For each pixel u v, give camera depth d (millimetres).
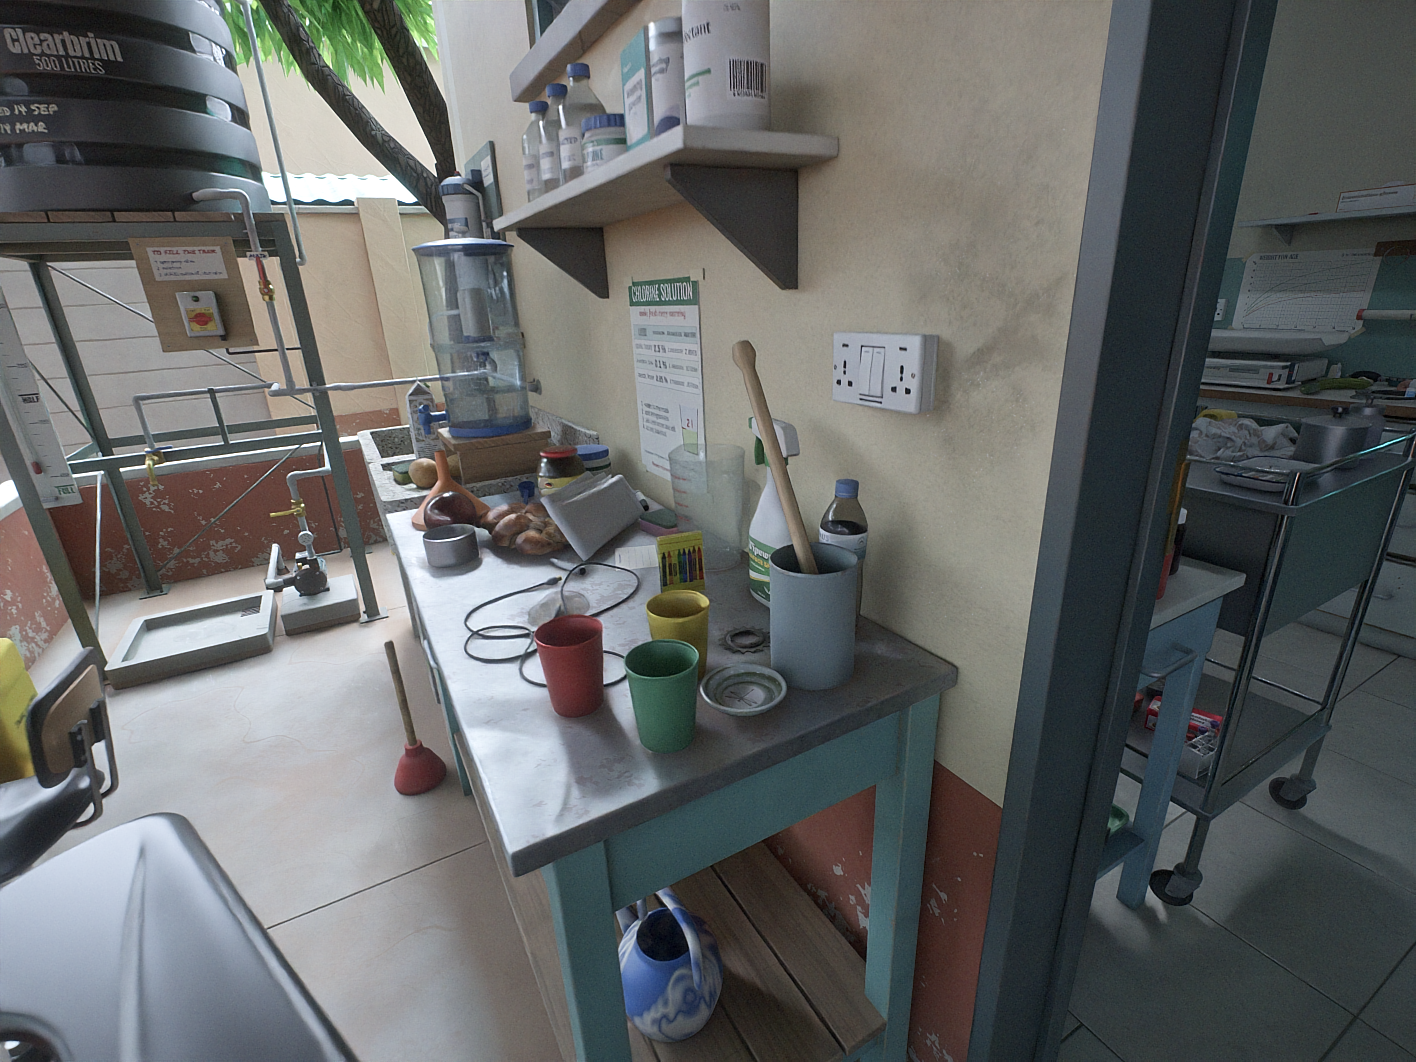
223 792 1803
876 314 798
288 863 1559
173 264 2157
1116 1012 1153
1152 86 512
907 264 741
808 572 782
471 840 1601
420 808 1711
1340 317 2472
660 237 1229
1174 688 1173
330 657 2484
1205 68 536
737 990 1023
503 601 1033
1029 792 740
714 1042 953
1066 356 600
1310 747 1490
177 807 1755
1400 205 2169
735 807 701
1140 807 1276
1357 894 1342
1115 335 577
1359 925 1279
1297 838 1482
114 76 2009
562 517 1157
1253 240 2653
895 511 840
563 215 1214
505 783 641
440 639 925
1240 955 1236
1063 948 887
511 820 594
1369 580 1341
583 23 1213
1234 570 1141
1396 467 1201
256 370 4951
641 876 663
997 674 751
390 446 2471
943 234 692
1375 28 2237
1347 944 1244
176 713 2177
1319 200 2455
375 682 2302
